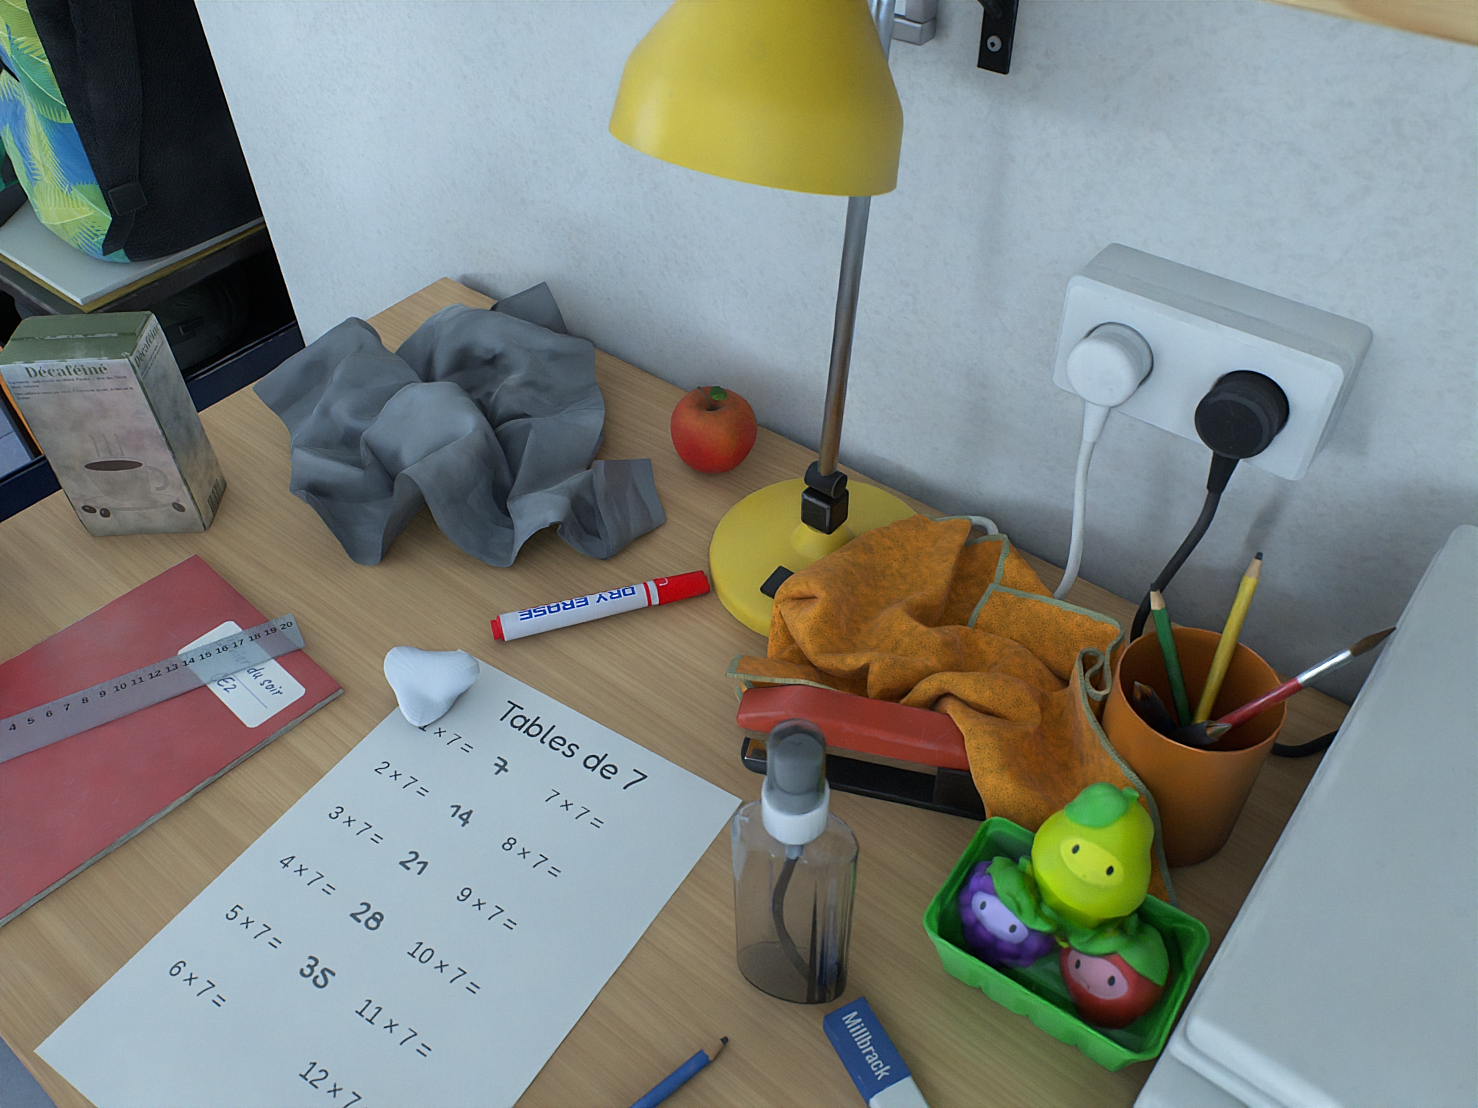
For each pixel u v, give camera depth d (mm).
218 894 624
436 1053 561
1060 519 783
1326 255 578
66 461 780
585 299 980
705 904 615
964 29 633
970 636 714
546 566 797
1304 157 560
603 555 796
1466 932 414
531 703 711
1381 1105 373
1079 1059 554
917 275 746
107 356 729
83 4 1066
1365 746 471
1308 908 422
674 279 895
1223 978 404
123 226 1184
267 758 688
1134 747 582
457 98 940
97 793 666
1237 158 580
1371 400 605
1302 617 705
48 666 735
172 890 628
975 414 779
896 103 509
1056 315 697
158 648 744
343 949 600
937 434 811
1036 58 617
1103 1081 546
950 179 691
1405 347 579
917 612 722
